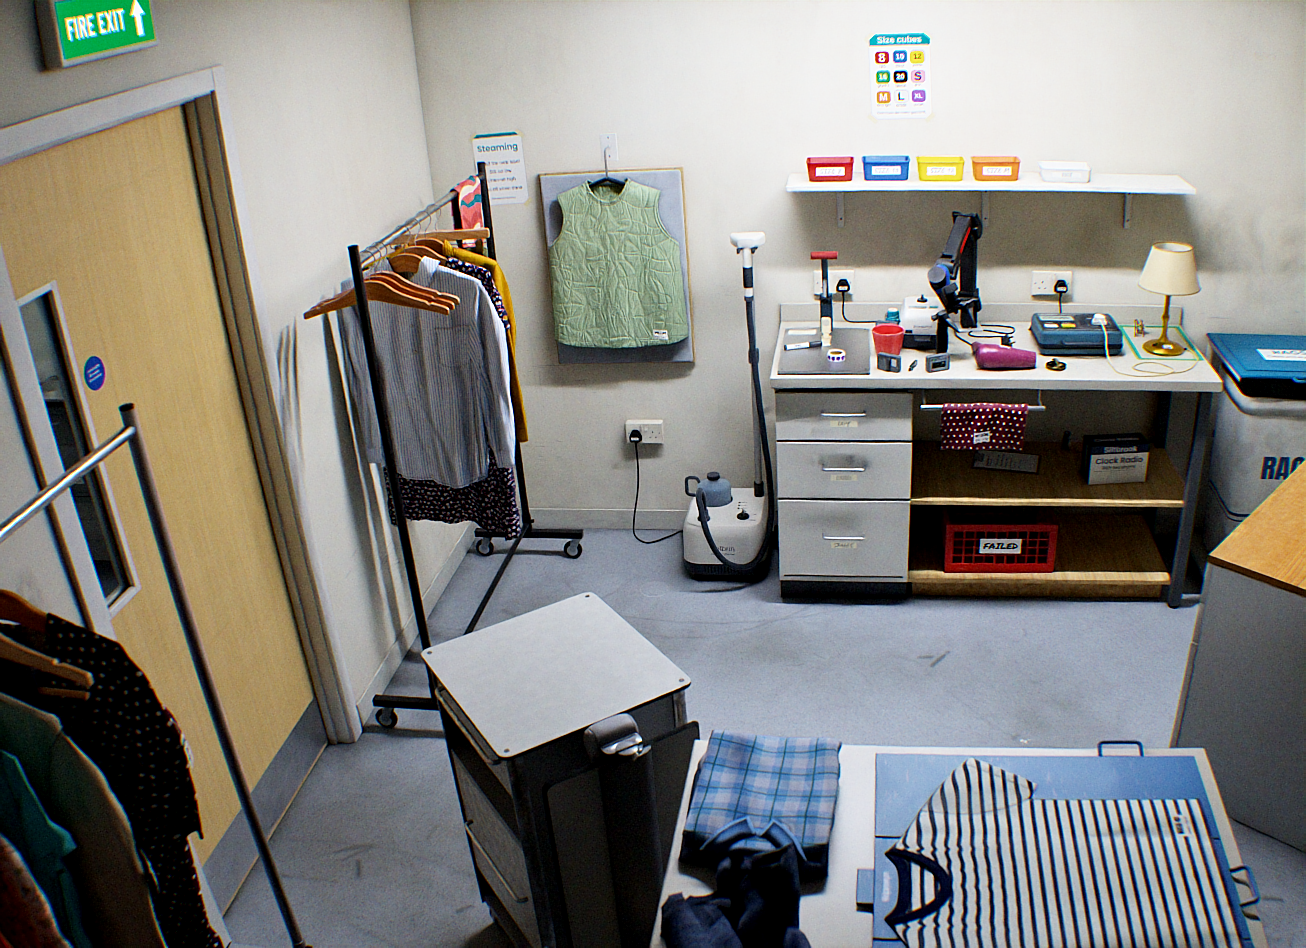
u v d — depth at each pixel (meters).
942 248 4.071
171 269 2.727
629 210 4.099
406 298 3.071
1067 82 3.719
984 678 3.700
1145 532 4.254
